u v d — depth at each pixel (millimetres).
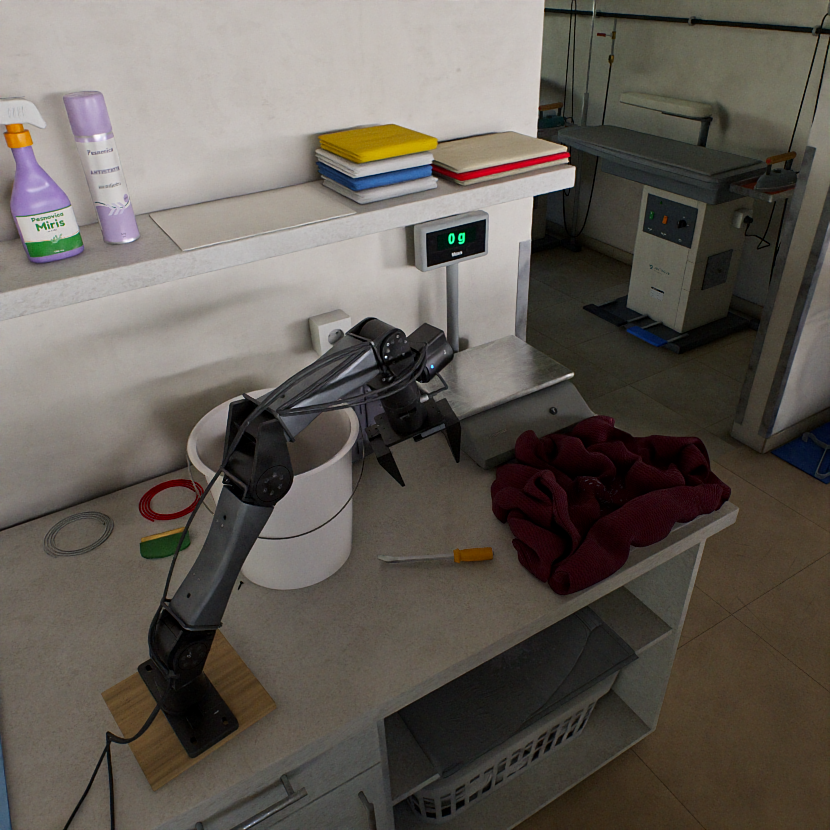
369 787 1191
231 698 1038
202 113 1227
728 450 2981
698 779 1835
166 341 1387
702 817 1756
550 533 1223
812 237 2474
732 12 3542
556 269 4649
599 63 4362
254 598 1215
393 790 1336
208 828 1012
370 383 1060
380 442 1145
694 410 3236
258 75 1245
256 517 950
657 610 1650
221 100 1233
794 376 2796
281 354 1536
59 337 1279
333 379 953
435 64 1407
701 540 1339
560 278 4526
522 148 1397
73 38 1083
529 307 4191
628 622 1641
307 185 1353
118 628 1171
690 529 1316
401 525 1353
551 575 1204
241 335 1465
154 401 1433
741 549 2505
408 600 1199
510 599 1192
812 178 2409
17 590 1249
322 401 951
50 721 1034
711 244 3536
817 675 2076
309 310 1520
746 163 3335
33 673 1104
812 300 2593
